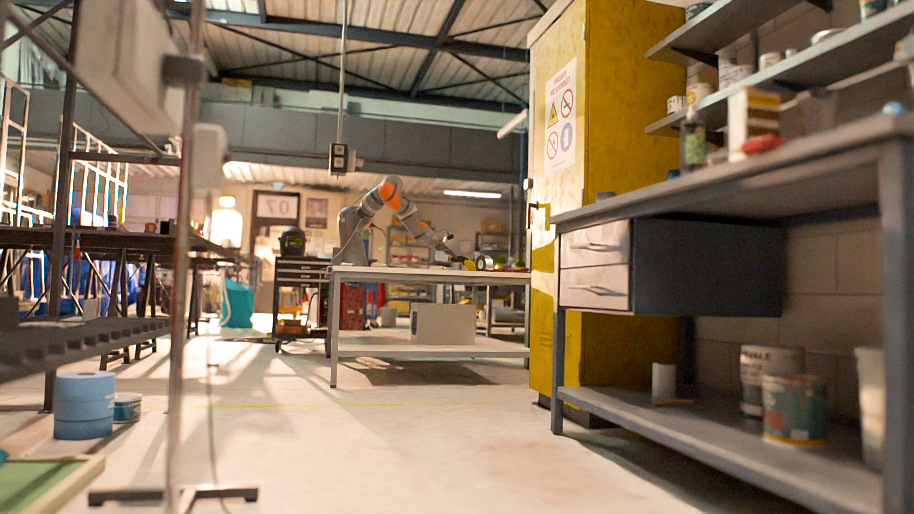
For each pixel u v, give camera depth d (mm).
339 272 3354
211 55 11231
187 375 3585
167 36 1286
